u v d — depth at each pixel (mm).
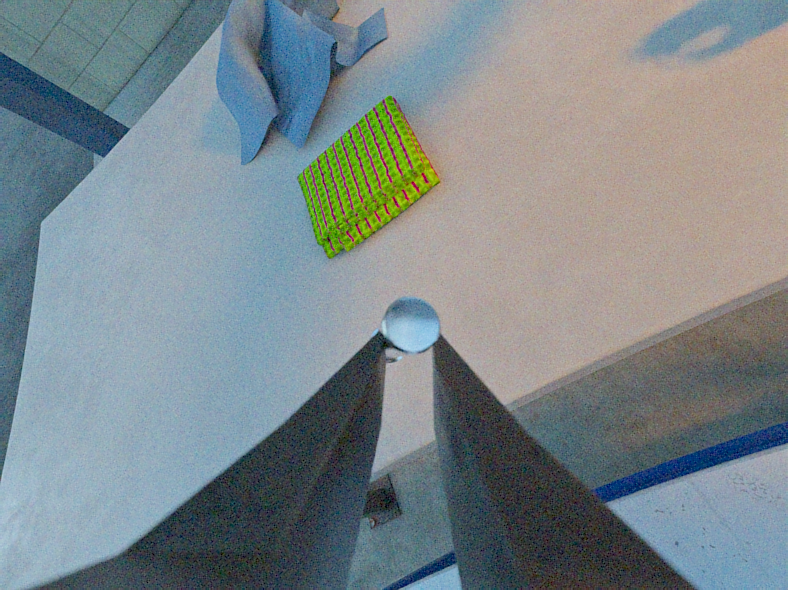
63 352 657
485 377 287
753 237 234
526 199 310
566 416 938
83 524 490
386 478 1123
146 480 457
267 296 444
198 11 2822
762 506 227
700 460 647
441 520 1020
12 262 3313
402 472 1109
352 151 404
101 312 635
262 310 441
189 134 657
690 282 242
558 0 349
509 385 277
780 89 250
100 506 485
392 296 352
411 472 1095
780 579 219
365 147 395
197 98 677
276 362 406
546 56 339
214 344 468
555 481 52
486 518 50
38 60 2949
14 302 3040
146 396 507
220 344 462
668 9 298
